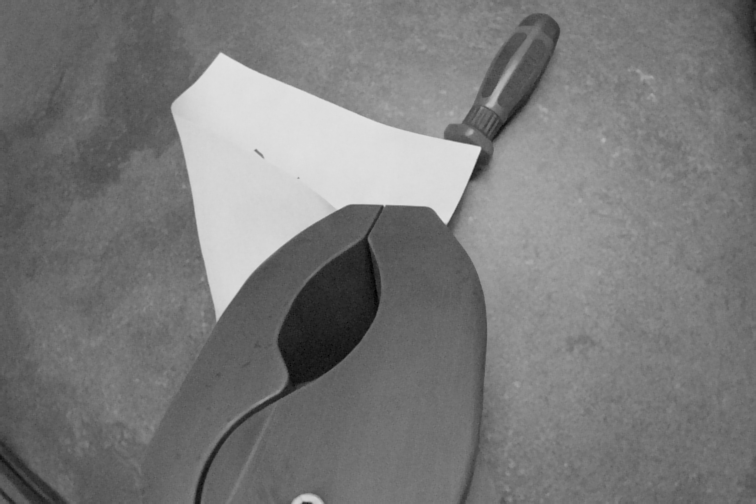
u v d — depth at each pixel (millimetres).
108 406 282
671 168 251
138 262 298
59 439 284
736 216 238
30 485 268
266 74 310
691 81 258
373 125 285
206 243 248
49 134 341
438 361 89
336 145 288
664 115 258
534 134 269
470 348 91
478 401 82
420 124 283
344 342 140
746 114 248
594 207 255
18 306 313
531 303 251
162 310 288
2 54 385
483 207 266
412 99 287
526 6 288
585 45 275
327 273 121
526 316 250
